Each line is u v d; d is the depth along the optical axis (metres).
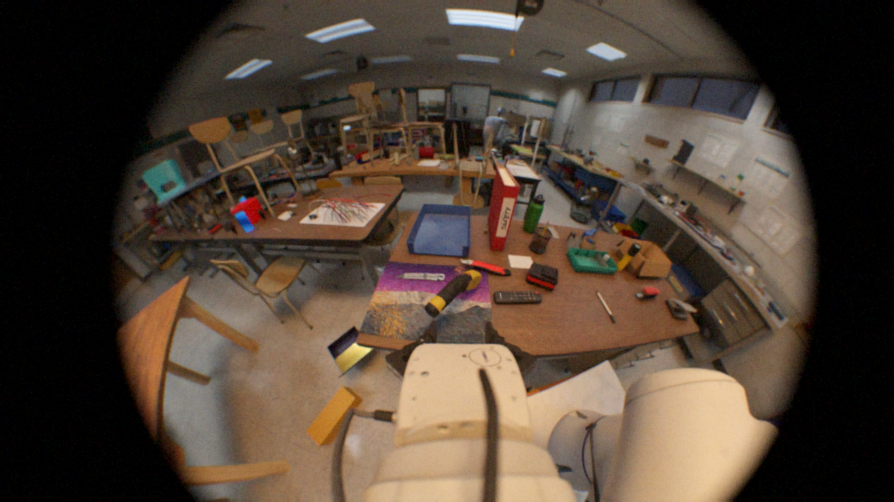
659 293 0.589
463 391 0.104
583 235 0.883
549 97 4.241
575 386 0.401
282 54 1.426
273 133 3.367
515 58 2.851
